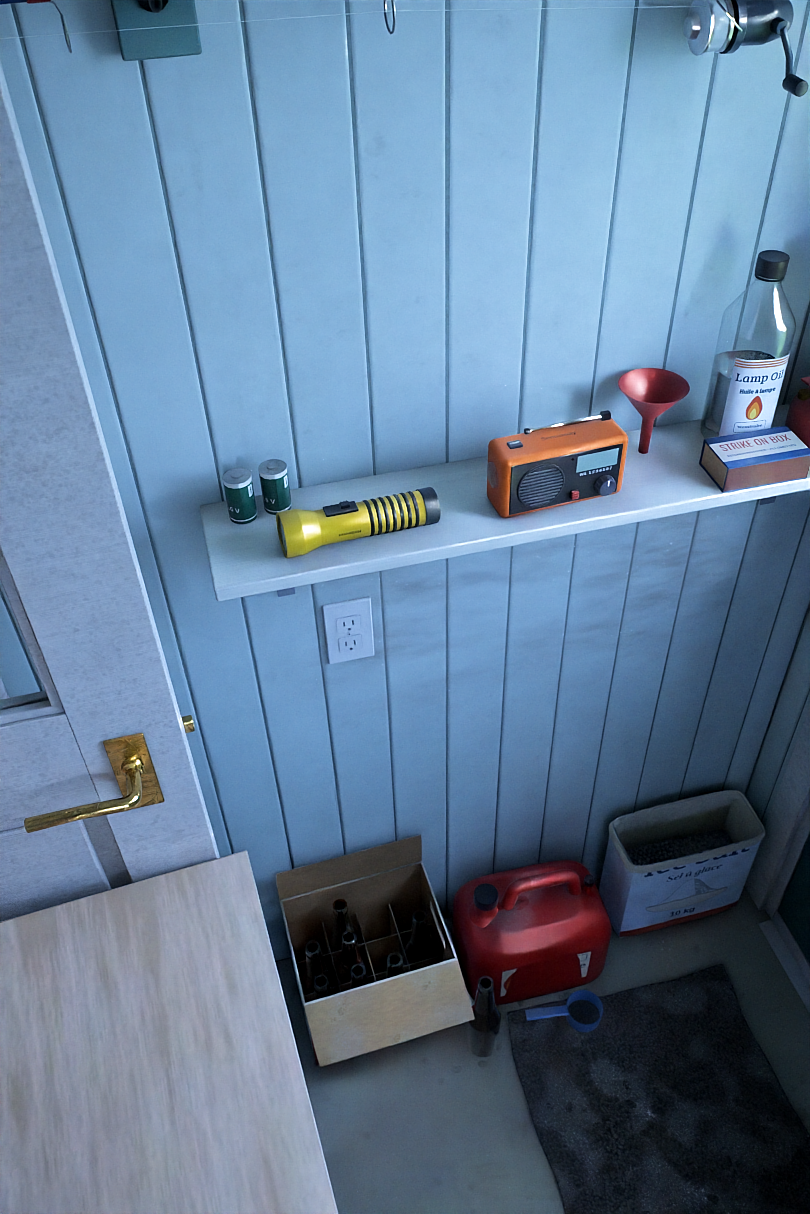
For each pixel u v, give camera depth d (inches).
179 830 47.78
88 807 41.71
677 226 44.39
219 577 43.46
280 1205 38.20
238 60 35.52
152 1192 38.65
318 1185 38.69
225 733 58.54
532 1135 67.37
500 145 39.96
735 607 63.13
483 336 45.52
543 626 59.59
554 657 61.75
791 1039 71.73
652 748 71.20
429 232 41.59
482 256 42.91
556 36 37.76
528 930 70.07
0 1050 42.89
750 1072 69.59
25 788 43.14
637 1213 63.55
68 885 48.74
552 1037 71.91
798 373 51.80
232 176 38.06
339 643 55.71
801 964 74.99
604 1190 64.57
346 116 37.70
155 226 38.55
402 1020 64.30
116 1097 41.32
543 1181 65.26
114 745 42.58
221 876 49.01
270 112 36.91
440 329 44.71
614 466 45.77
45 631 37.78
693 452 49.70
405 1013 64.58
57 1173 39.23
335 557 44.28
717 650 65.69
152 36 33.69
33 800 43.77
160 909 47.74
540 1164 66.02
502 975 70.73
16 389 31.20
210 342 42.25
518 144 40.12
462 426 48.50
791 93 37.60
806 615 66.01
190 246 39.39
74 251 38.42
